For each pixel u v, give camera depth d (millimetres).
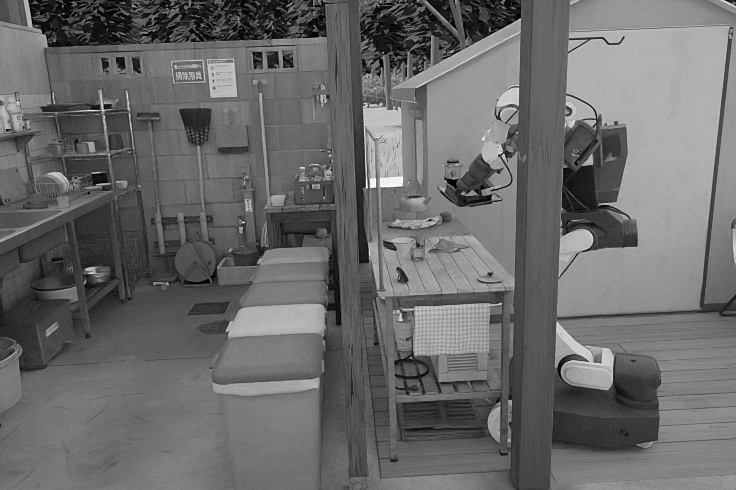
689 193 3689
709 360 3250
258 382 2117
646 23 3454
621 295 3836
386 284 2363
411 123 4318
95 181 4771
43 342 3480
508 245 3745
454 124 3550
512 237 3734
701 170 3658
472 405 2773
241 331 2458
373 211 3469
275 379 2115
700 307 3888
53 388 3258
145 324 4120
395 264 2626
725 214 3749
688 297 3855
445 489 2311
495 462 2447
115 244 4449
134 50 4740
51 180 3951
